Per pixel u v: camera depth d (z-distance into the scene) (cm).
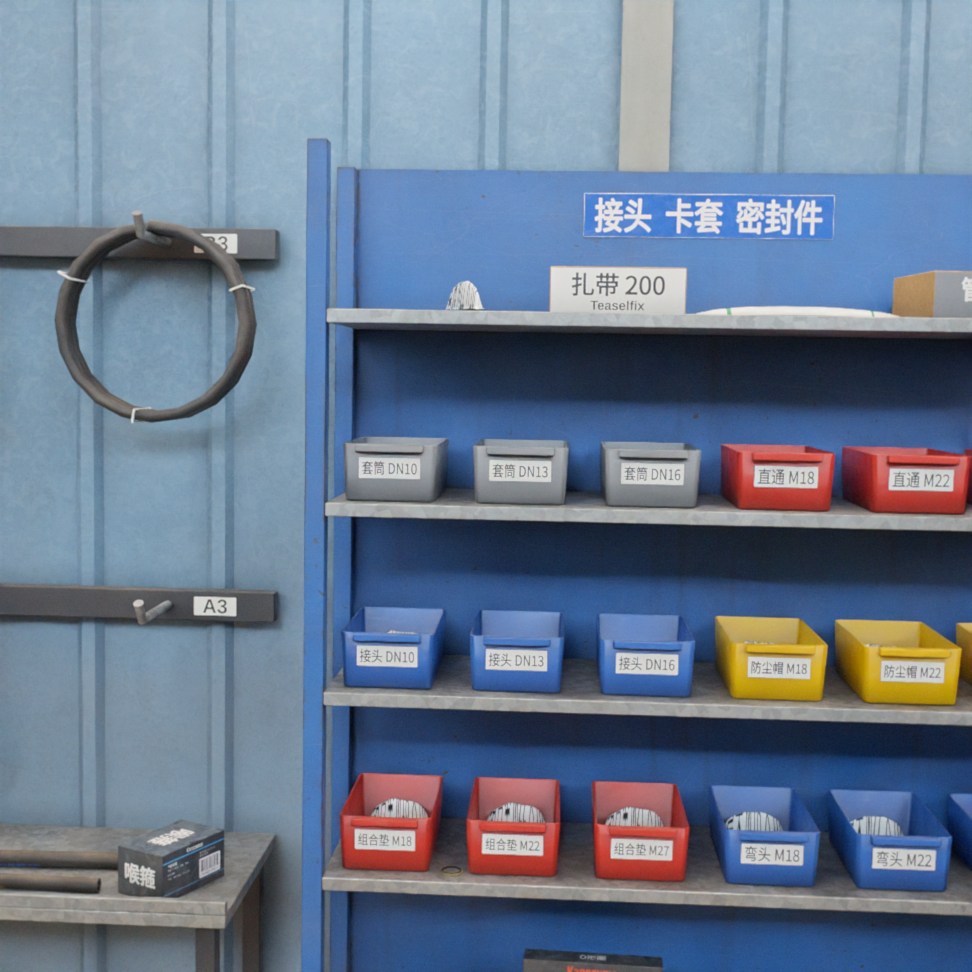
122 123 224.3
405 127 221.7
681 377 219.9
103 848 222.2
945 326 188.7
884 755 223.1
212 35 220.8
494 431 222.3
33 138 225.4
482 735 226.7
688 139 219.3
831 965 226.6
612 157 220.2
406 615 221.5
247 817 233.0
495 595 224.6
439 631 209.2
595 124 219.9
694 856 212.1
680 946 227.8
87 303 225.6
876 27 216.2
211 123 222.3
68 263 226.8
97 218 225.2
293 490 227.8
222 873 210.4
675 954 227.9
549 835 201.1
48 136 225.2
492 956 229.8
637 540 222.5
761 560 221.6
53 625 232.1
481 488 197.6
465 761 227.2
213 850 208.2
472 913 229.4
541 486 197.1
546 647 198.8
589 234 218.6
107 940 236.3
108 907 196.5
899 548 220.2
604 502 203.7
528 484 197.1
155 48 223.0
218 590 226.4
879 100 217.1
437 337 221.6
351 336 219.6
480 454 197.0
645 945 228.1
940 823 204.0
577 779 226.4
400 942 230.5
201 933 198.1
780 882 200.0
